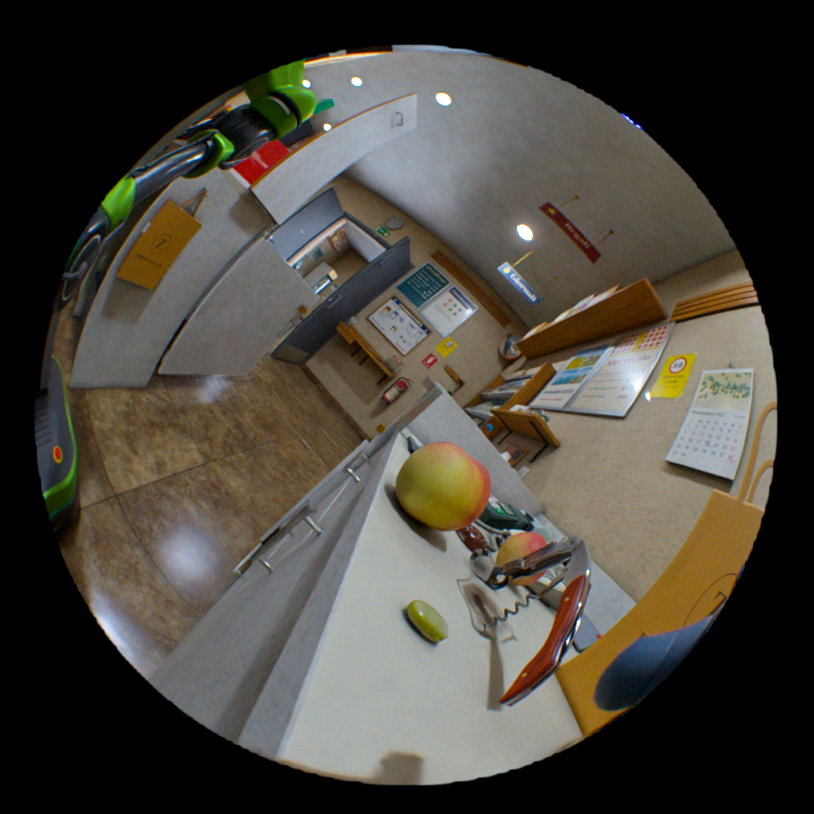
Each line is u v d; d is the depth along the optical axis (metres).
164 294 0.663
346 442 3.379
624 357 1.135
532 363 2.898
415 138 1.898
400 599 0.115
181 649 0.204
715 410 0.357
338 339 4.113
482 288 4.019
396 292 4.052
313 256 7.592
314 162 0.685
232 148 0.173
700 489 0.316
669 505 0.396
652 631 0.084
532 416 1.177
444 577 0.179
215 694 0.050
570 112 0.469
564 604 0.102
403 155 2.367
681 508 0.350
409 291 4.040
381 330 4.080
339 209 3.721
